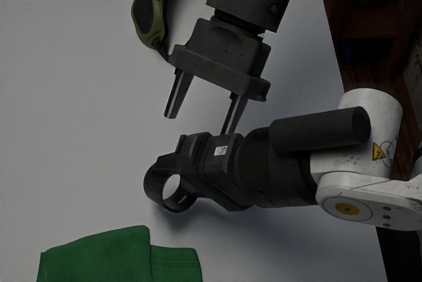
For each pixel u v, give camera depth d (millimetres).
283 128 649
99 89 957
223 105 961
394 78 2032
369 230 875
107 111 938
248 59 754
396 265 1511
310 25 1060
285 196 687
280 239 857
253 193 706
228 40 759
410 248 1537
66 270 798
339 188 618
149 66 987
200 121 943
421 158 1105
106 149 904
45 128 913
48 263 795
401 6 2012
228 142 731
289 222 871
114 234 832
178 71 789
